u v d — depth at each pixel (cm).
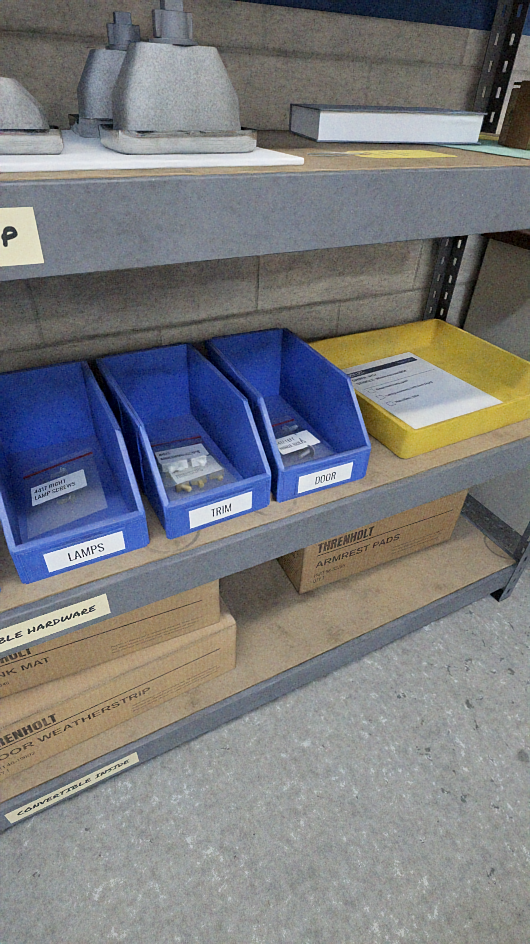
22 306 79.8
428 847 81.0
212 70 40.9
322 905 74.8
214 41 71.8
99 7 64.2
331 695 100.9
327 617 101.5
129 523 57.8
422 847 81.0
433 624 115.3
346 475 71.0
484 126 96.9
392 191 45.0
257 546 65.2
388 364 103.4
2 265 34.3
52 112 68.0
